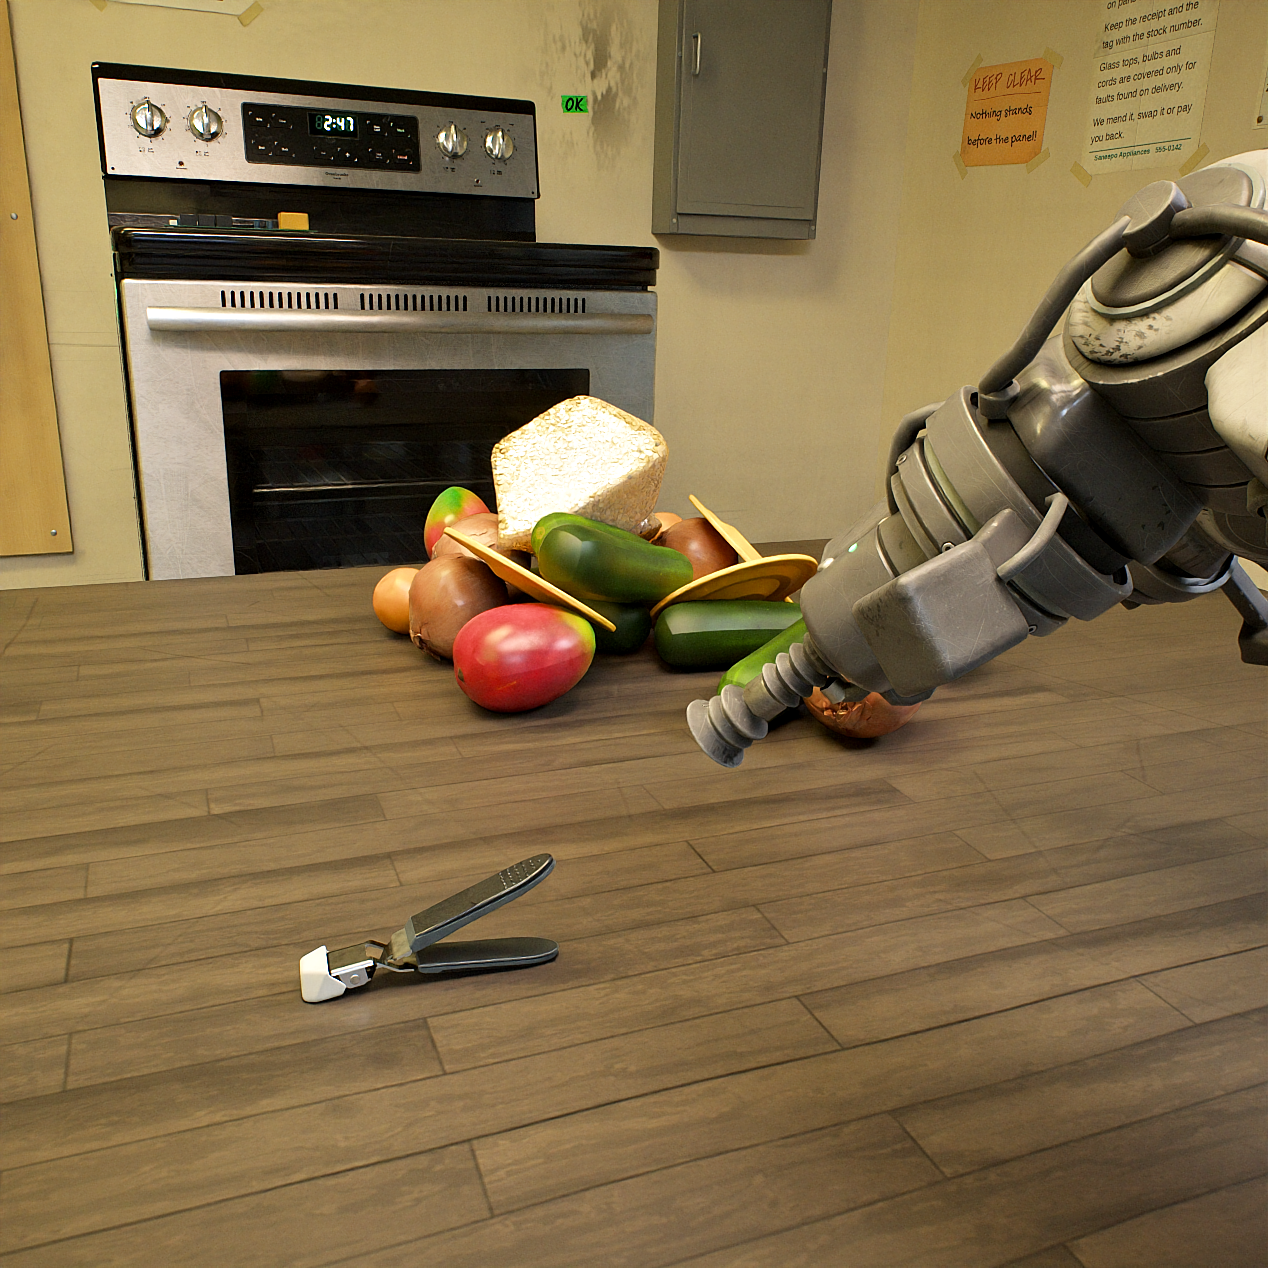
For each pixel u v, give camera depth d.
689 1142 0.364
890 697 0.342
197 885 0.506
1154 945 0.481
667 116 2.447
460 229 2.165
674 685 0.771
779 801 0.604
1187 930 0.493
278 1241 0.322
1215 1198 0.348
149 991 0.431
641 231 2.566
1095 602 0.288
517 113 2.143
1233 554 0.478
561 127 2.432
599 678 0.780
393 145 2.060
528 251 1.639
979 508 0.280
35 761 0.626
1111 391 0.266
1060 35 2.299
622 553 0.748
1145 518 0.287
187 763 0.629
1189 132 2.049
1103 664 0.840
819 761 0.656
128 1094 0.378
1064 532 0.281
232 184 1.984
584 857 0.540
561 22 2.371
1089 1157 0.363
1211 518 0.428
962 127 2.582
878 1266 0.320
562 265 1.665
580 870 0.528
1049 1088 0.393
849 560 0.322
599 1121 0.372
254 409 2.070
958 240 2.630
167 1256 0.317
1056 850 0.560
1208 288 0.245
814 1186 0.348
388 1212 0.333
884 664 0.249
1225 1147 0.368
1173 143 2.082
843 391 2.894
